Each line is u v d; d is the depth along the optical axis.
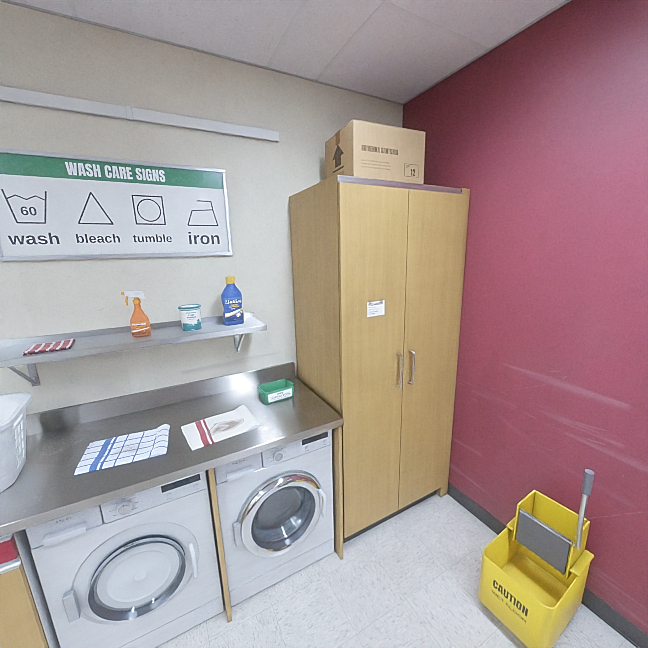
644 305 1.173
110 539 1.189
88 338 1.471
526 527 1.456
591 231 1.289
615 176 1.200
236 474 1.355
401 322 1.666
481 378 1.847
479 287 1.784
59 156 1.329
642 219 1.148
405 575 1.651
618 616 1.366
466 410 1.973
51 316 1.429
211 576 1.422
